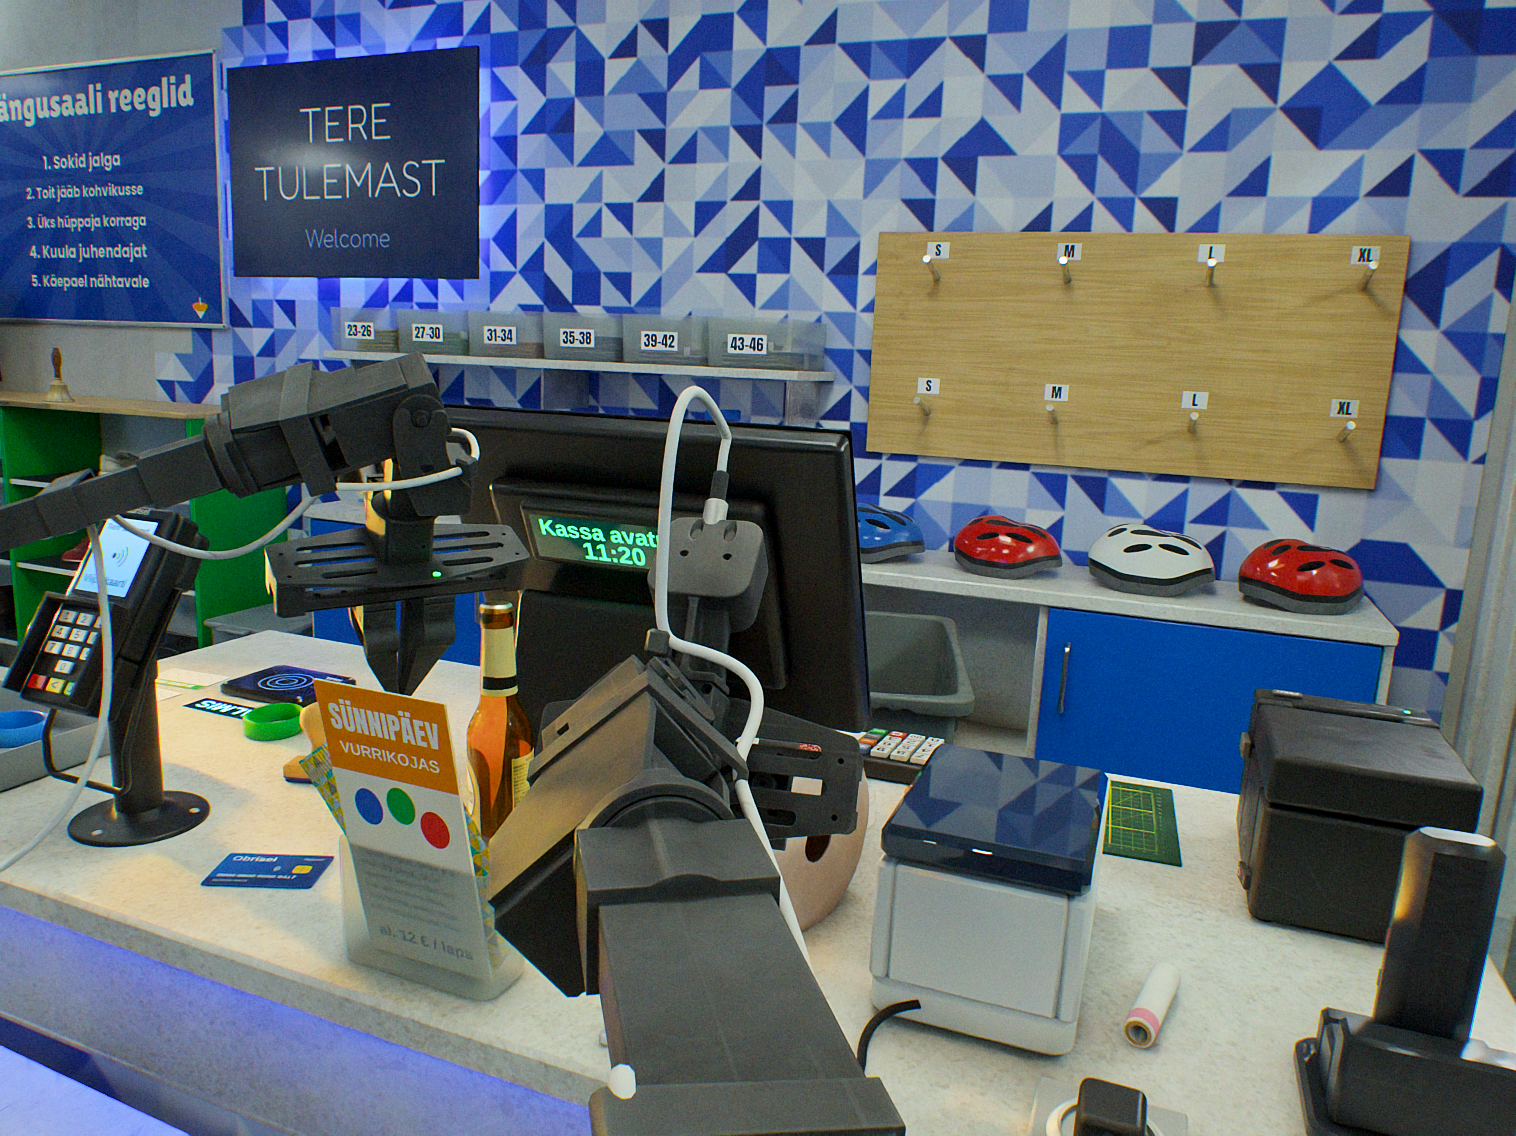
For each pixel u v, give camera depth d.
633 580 0.903
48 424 3.243
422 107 2.721
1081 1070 0.633
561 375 2.600
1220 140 2.116
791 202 2.460
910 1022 0.674
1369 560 2.139
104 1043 0.864
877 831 0.953
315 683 0.647
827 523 0.825
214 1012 0.805
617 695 0.344
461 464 0.583
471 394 2.869
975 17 2.248
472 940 0.681
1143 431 2.242
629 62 2.550
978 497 2.412
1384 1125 0.560
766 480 0.822
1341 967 0.756
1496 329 1.995
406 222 2.795
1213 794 1.071
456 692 1.287
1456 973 0.560
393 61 2.731
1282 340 2.117
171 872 0.818
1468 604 2.089
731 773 0.358
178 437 3.287
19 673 0.827
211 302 3.145
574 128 2.632
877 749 1.084
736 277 2.539
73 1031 0.878
